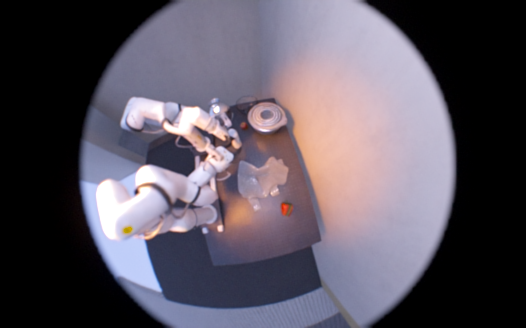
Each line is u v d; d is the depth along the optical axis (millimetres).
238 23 614
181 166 1523
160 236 1136
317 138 622
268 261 1153
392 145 203
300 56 452
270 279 1060
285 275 1082
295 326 693
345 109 349
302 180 727
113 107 582
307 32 301
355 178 395
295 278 1062
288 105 881
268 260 1158
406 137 153
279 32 487
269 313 832
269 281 1049
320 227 860
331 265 703
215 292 930
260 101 948
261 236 612
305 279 1051
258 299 933
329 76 349
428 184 101
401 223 179
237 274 1071
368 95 229
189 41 606
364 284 287
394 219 208
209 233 602
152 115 291
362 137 313
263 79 1370
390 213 228
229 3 369
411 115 121
